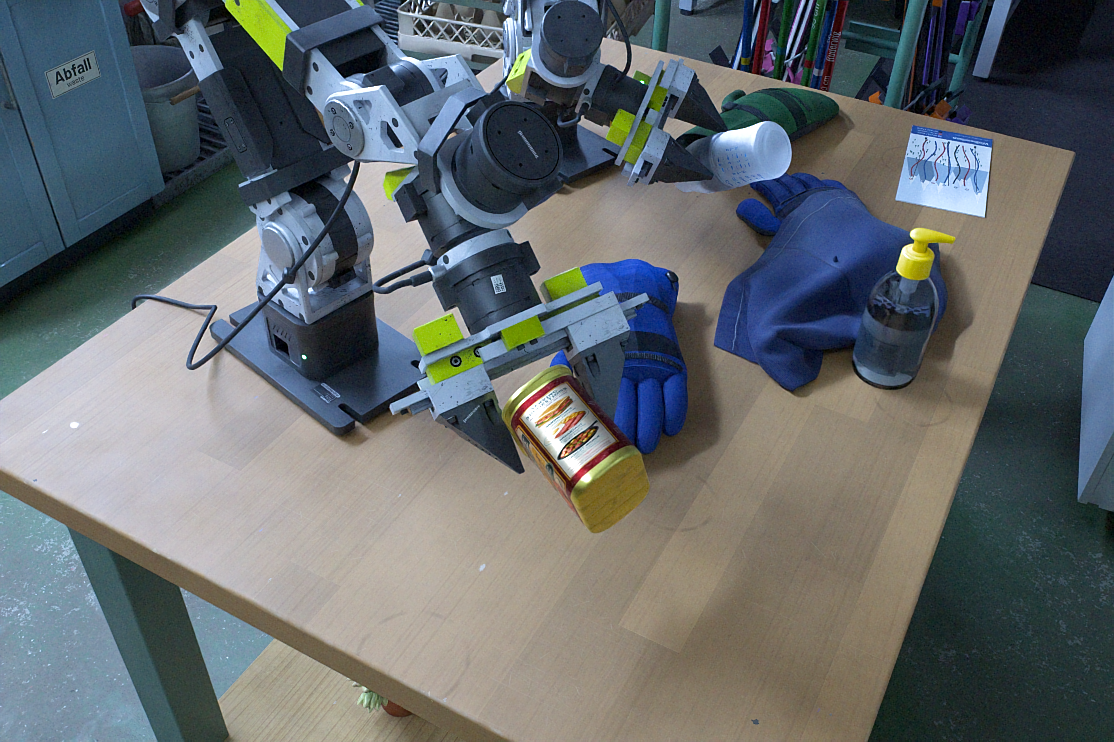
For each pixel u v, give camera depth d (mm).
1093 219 2689
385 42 764
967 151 1368
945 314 1096
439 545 842
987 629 1711
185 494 877
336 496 879
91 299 2332
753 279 1091
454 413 719
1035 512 1912
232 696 1369
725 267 1153
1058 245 2591
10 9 2030
